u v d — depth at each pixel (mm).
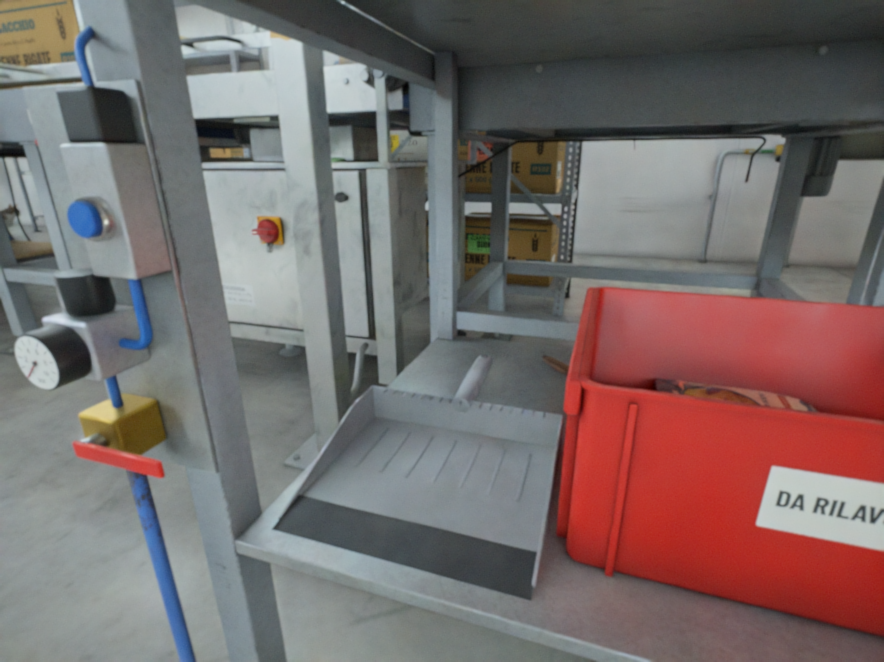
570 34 649
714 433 330
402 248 1288
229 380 408
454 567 401
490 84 876
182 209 345
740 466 332
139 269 318
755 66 745
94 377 343
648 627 351
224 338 397
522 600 373
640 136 1332
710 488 344
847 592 337
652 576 384
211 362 386
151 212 322
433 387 720
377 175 1020
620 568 391
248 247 1184
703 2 518
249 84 1030
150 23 307
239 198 1145
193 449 403
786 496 328
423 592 381
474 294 1255
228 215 1172
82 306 336
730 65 755
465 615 370
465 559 407
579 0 508
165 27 317
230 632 487
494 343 889
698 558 366
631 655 332
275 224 1121
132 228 310
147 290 358
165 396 392
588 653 342
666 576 380
